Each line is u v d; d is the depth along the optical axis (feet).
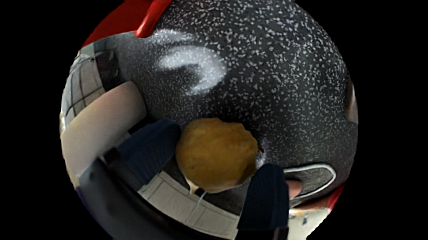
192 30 0.202
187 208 0.841
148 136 0.167
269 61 0.178
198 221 0.816
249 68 0.215
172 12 0.166
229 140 0.188
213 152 0.179
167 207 0.726
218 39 0.198
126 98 0.455
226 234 0.876
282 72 0.176
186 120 0.461
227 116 0.339
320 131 0.178
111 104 0.376
